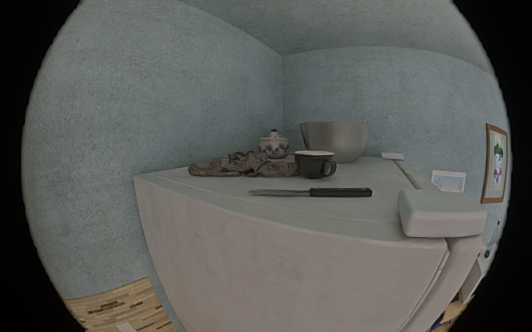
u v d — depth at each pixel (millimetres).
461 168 640
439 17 282
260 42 996
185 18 547
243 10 649
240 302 254
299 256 184
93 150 360
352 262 153
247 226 218
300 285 187
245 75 916
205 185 359
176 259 354
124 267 423
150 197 378
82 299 199
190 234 295
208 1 542
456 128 640
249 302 241
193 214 279
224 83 799
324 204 249
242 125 932
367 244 144
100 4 192
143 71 468
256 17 718
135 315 391
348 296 155
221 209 241
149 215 403
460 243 87
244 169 442
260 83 1033
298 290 190
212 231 258
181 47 574
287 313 203
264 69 1056
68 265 213
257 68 997
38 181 159
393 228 156
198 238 282
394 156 760
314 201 264
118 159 439
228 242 242
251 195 298
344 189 278
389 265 131
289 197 286
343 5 545
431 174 784
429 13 312
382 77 886
